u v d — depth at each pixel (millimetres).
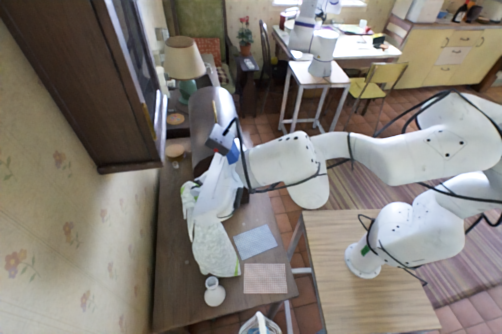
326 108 2778
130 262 652
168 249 882
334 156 514
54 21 331
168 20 2408
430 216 520
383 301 778
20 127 325
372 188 2136
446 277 1648
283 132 2409
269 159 406
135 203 757
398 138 403
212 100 980
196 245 656
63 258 379
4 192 287
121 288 575
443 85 3577
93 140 480
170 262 852
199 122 908
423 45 2776
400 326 734
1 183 285
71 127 450
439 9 2557
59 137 409
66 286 377
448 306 1532
